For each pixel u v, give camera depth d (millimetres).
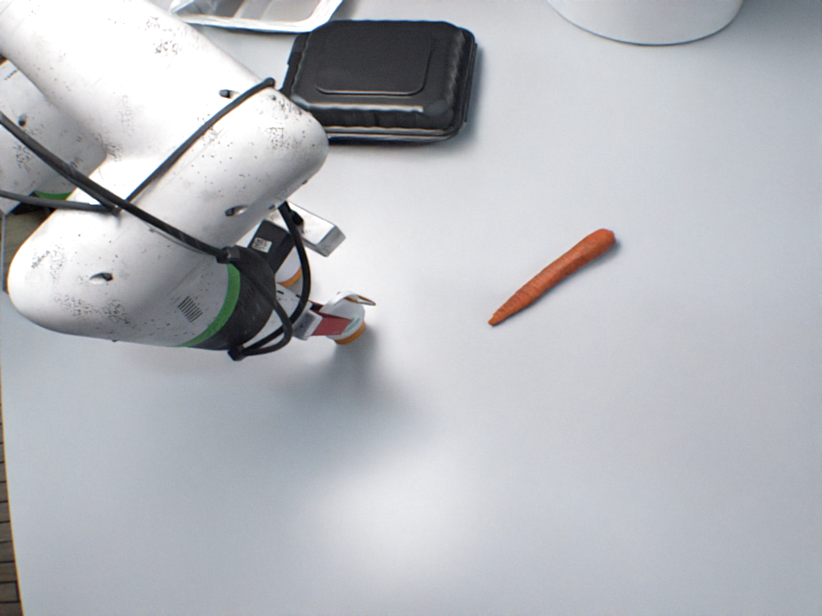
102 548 842
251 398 901
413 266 952
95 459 885
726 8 998
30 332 957
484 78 1057
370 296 941
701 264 926
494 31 1091
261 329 689
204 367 921
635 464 839
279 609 804
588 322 908
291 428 884
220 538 839
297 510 847
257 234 713
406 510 839
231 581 819
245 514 848
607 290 921
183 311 597
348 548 826
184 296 589
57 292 534
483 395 883
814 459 823
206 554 833
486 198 981
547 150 1003
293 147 522
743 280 913
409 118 963
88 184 466
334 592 808
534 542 815
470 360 900
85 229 525
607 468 840
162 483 868
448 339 912
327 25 1022
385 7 1126
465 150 1012
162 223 506
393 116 964
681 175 975
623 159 990
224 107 504
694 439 844
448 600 797
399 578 810
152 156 510
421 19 1110
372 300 938
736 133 995
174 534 844
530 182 986
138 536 845
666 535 805
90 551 841
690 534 804
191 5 1110
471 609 791
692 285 916
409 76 969
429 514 835
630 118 1015
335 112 968
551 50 1070
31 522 859
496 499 836
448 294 934
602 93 1034
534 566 804
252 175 517
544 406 873
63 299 536
